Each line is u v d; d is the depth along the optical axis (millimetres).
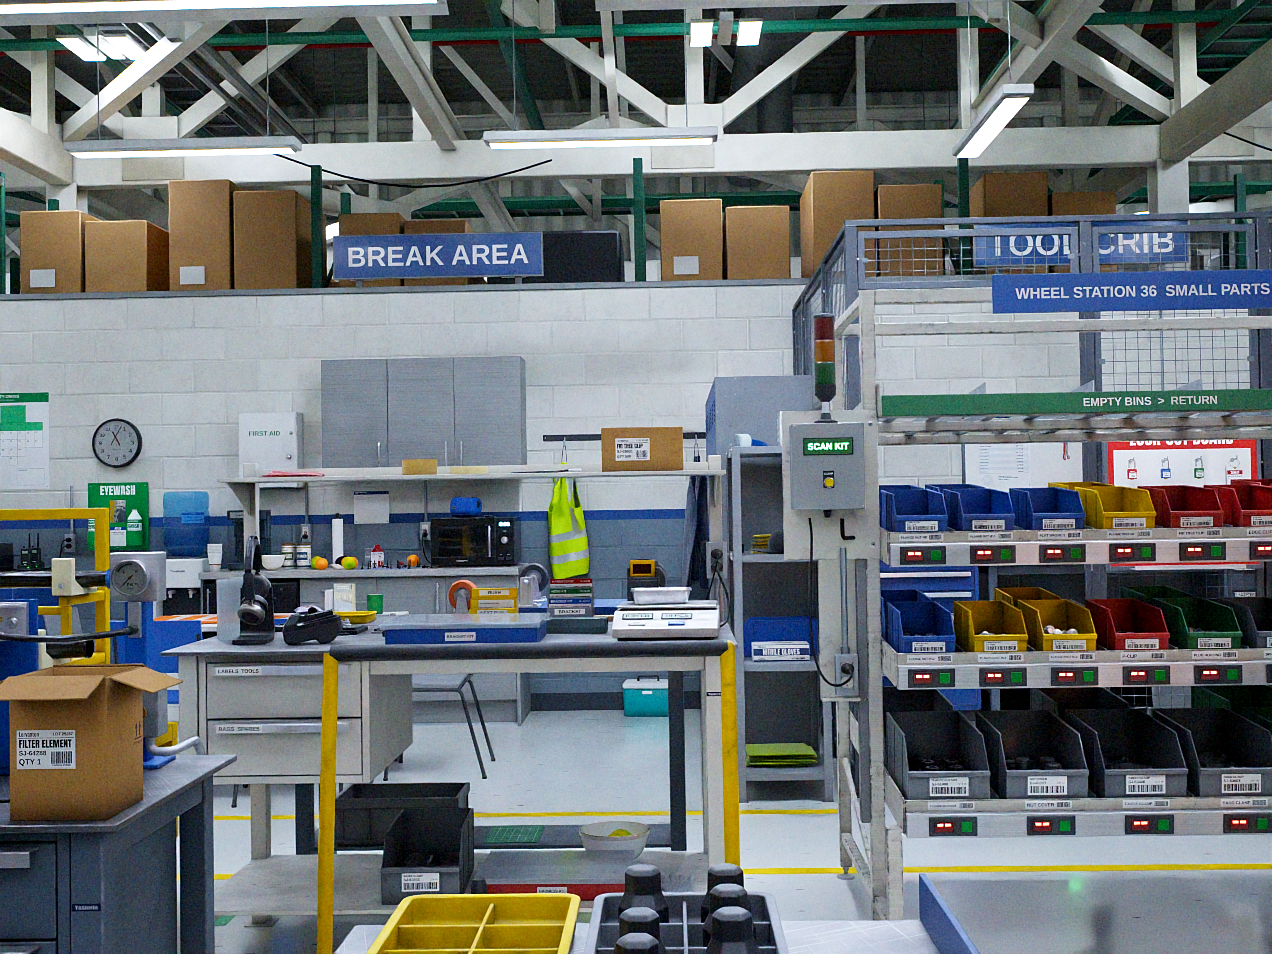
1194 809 3703
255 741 3765
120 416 8957
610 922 1230
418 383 8592
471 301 8920
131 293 8962
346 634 4136
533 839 4569
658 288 8897
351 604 6850
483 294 8919
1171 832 3679
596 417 8887
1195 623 4081
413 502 8899
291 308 8947
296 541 8911
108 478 8950
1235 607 3947
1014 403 4006
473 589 4316
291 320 8945
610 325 8895
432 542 8413
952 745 4097
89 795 2175
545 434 8889
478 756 6680
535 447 8888
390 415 8592
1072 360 8819
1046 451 8785
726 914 1060
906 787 3759
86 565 8940
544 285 8899
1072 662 3809
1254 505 4152
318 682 3764
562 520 8750
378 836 4538
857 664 3994
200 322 8959
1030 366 8824
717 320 8879
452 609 8253
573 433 8885
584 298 8907
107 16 5481
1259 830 3673
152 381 8958
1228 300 4038
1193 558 3872
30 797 2177
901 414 4011
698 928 1165
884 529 3978
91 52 12138
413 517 8896
